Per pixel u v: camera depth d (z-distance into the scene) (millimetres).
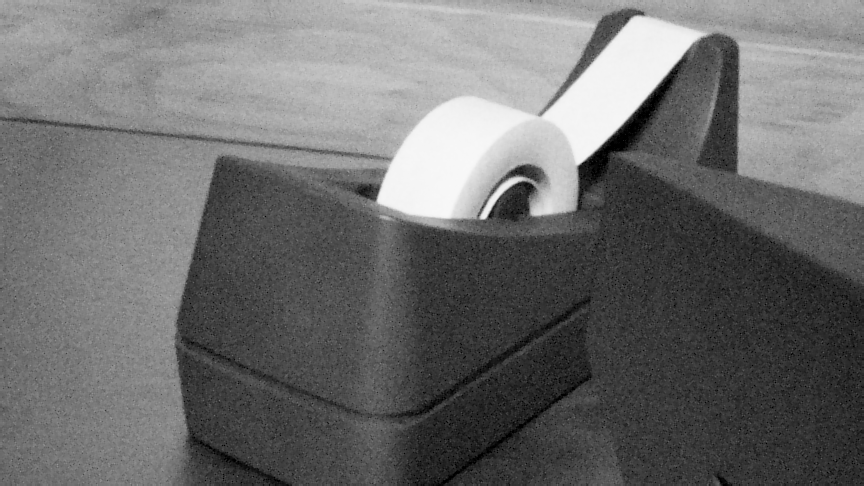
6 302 476
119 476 412
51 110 718
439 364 397
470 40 689
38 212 523
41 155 556
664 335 78
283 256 392
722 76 483
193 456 422
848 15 692
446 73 696
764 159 701
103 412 434
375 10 687
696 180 77
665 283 77
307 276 390
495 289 410
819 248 64
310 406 398
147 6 694
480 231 405
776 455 66
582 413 452
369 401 390
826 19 694
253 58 700
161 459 420
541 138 440
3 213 520
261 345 400
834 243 65
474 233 400
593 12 693
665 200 77
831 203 72
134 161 557
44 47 705
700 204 72
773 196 74
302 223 388
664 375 78
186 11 693
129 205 531
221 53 700
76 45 704
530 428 444
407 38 691
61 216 521
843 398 60
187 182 547
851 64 680
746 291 68
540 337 432
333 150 716
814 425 62
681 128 484
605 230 86
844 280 59
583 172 482
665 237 77
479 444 427
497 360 419
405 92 701
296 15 690
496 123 429
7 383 442
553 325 436
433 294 391
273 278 394
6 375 445
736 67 489
